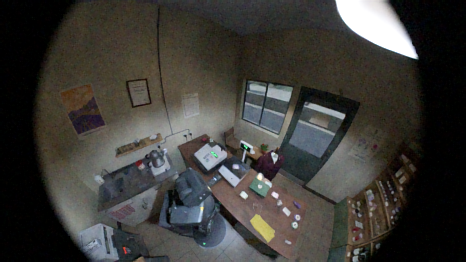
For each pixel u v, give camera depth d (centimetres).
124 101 80.7
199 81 147.0
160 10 66.8
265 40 144.3
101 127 66.0
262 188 93.1
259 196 90.1
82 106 45.3
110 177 73.8
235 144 237.1
